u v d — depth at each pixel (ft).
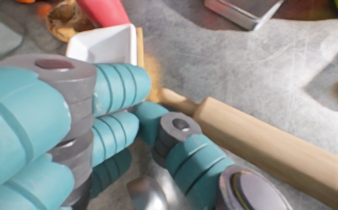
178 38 0.692
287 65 0.568
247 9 0.603
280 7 0.654
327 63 0.548
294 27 0.625
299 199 0.418
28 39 0.844
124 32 0.551
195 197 0.221
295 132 0.481
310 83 0.531
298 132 0.479
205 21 0.706
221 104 0.431
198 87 0.587
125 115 0.301
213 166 0.231
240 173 0.224
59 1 0.937
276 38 0.618
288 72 0.557
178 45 0.677
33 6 0.958
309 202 0.413
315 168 0.328
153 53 0.680
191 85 0.594
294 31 0.618
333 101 0.498
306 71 0.549
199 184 0.221
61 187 0.173
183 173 0.241
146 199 0.352
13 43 0.850
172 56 0.659
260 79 0.563
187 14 0.739
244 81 0.569
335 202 0.323
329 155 0.347
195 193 0.221
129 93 0.215
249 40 0.633
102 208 0.480
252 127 0.380
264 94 0.540
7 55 0.819
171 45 0.682
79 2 0.536
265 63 0.584
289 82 0.543
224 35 0.661
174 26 0.722
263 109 0.521
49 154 0.180
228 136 0.387
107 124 0.263
